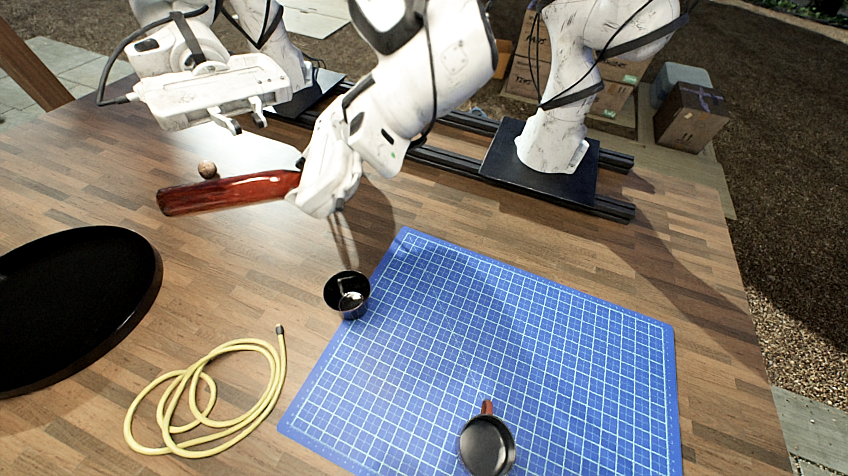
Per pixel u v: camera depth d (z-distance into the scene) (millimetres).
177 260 643
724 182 2176
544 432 494
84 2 3634
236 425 472
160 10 476
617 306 636
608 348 582
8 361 505
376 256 678
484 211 777
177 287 607
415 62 317
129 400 489
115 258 629
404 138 372
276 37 858
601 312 626
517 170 808
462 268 669
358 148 322
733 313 645
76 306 565
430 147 854
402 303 612
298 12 3793
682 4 4977
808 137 2786
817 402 1414
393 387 520
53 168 778
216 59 501
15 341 524
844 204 2266
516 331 592
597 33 564
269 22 825
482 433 483
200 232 688
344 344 558
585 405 521
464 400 515
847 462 1278
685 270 704
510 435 448
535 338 585
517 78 2782
